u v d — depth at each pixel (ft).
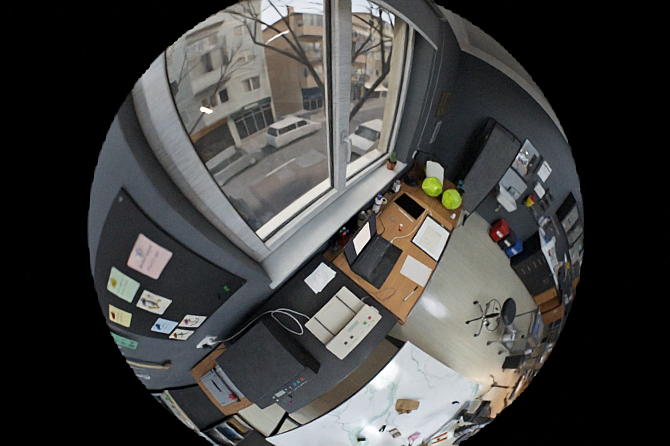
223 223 1.503
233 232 1.626
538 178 2.212
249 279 1.822
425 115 2.977
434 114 3.526
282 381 1.338
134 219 0.334
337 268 3.154
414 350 2.235
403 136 3.449
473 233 6.261
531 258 3.270
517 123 1.908
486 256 5.516
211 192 1.121
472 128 4.268
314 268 2.884
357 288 2.678
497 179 3.915
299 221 2.633
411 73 1.925
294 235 2.849
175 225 0.688
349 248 2.657
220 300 1.394
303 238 2.815
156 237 0.542
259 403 1.054
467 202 5.941
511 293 4.144
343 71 1.170
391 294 2.773
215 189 1.141
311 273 2.832
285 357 1.560
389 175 3.754
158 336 0.596
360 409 1.541
